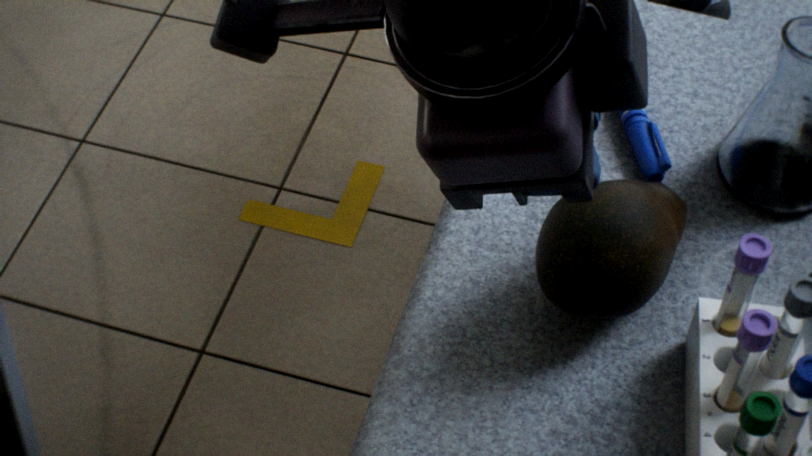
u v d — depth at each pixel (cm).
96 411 173.7
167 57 217.7
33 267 188.4
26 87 211.8
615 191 67.8
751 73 85.0
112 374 177.6
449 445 66.1
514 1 45.2
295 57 219.1
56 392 175.2
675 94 83.3
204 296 186.8
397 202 199.8
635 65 49.7
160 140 205.6
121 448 170.4
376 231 196.0
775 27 107.1
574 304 67.5
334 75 217.1
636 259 66.8
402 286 189.8
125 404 174.7
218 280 188.7
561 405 68.0
